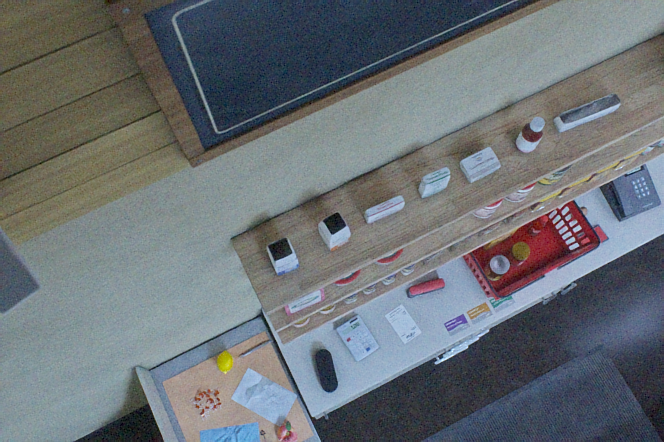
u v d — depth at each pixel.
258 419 2.627
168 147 1.212
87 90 0.966
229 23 0.948
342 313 2.313
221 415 2.632
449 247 2.343
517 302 2.667
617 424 3.381
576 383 3.443
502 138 1.900
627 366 3.474
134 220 1.446
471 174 1.831
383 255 1.799
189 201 1.492
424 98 1.602
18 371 1.963
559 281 2.693
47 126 0.996
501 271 2.592
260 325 2.742
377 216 1.791
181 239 1.663
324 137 1.530
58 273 1.501
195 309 2.259
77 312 1.768
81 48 0.885
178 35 0.919
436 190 1.828
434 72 1.501
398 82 1.459
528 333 3.527
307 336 2.628
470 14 1.260
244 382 2.669
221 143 1.238
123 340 2.184
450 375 3.462
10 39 0.815
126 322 2.034
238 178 1.506
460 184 1.858
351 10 1.063
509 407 3.407
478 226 2.114
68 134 1.037
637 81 1.954
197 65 1.000
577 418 3.390
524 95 1.920
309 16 1.024
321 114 1.420
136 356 2.433
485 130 1.908
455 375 3.462
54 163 1.087
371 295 2.332
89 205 1.262
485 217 2.115
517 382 3.451
